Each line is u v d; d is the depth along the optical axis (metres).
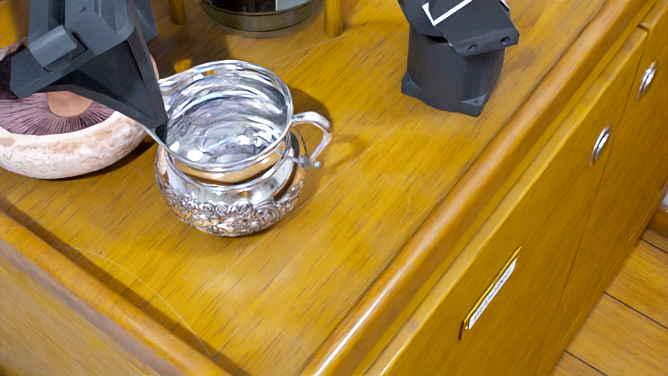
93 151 0.569
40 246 0.533
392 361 0.555
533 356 1.054
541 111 0.590
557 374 1.351
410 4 0.538
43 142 0.568
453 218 0.544
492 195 0.586
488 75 0.611
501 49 0.602
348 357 0.501
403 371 0.582
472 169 0.562
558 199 0.726
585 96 0.671
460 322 0.648
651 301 1.417
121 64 0.456
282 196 0.546
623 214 1.107
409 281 0.527
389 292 0.515
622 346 1.375
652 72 0.790
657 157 1.116
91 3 0.407
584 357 1.366
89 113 0.596
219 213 0.536
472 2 0.537
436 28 0.558
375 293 0.513
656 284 1.434
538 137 0.612
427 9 0.541
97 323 0.532
